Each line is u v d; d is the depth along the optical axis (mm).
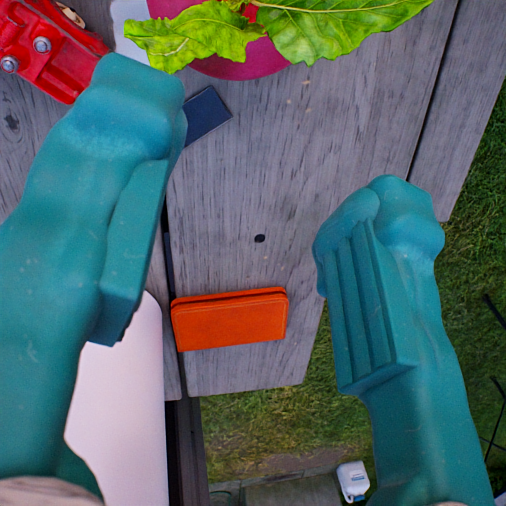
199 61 187
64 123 56
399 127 617
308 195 304
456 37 531
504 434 3268
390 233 74
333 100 256
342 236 84
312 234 330
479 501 54
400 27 512
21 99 220
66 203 51
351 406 2240
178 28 119
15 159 243
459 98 597
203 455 763
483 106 613
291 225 320
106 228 50
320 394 2044
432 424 59
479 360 2183
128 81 57
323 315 1624
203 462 752
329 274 85
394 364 62
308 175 292
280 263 346
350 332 74
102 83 55
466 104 606
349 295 76
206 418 2022
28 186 50
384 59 540
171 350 399
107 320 51
